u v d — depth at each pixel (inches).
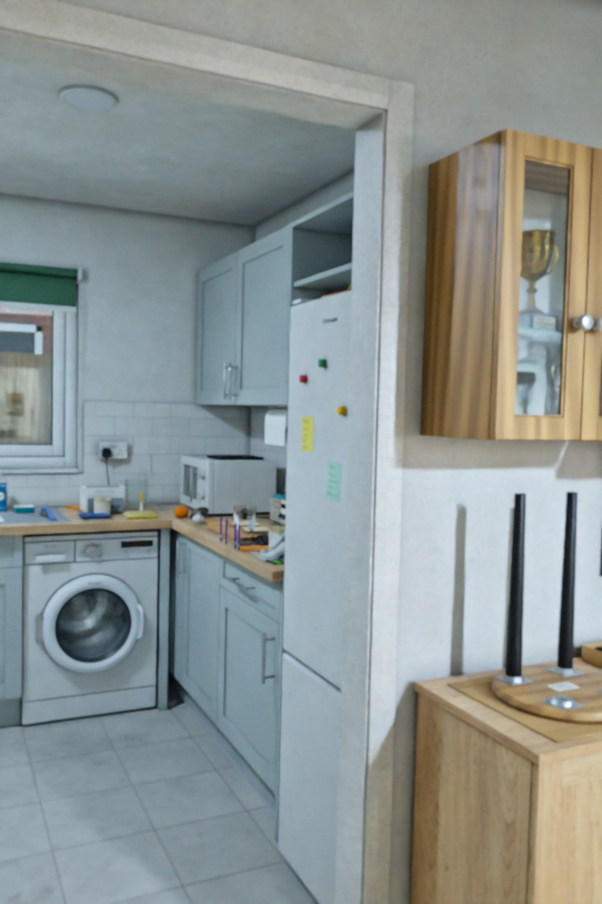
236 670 114.84
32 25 52.94
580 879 57.80
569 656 68.26
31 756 123.10
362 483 68.24
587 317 60.64
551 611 75.90
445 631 70.70
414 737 69.91
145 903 87.28
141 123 109.36
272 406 136.95
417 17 65.93
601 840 58.49
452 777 64.33
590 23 73.87
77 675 137.04
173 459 164.13
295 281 120.53
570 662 68.32
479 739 61.11
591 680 66.89
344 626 71.25
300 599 89.52
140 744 128.42
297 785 90.22
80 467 156.52
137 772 118.55
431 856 67.07
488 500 71.92
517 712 61.72
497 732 58.54
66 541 134.87
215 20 58.63
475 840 61.56
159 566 154.15
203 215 160.53
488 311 59.86
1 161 127.98
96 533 137.56
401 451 67.06
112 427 158.40
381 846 68.46
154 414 161.89
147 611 141.70
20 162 128.27
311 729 86.83
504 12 69.65
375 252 66.24
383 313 65.79
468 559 71.34
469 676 70.41
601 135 75.21
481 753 60.88
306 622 88.05
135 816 105.79
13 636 131.03
